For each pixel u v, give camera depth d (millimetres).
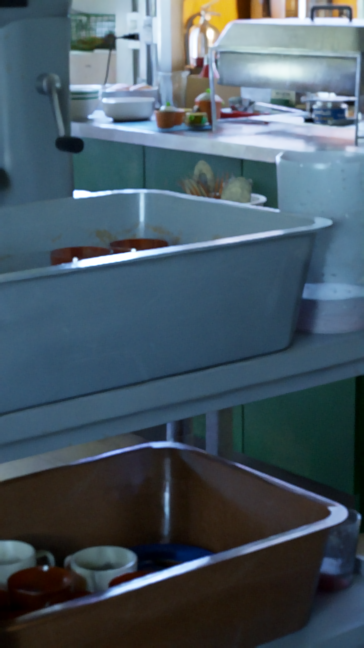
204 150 3644
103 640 1566
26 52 2059
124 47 4858
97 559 1804
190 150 3689
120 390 1452
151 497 2015
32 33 2057
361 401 3397
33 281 1416
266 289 1627
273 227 1731
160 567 1924
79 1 9389
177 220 1873
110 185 4041
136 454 1997
